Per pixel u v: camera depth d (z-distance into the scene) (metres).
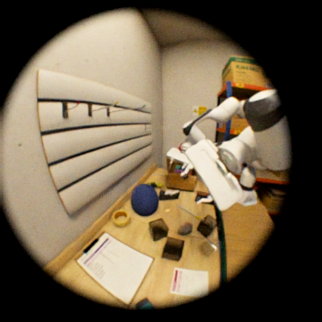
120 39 0.411
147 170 1.084
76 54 0.248
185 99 1.197
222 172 0.222
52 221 0.264
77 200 0.356
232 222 0.410
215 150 0.259
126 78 0.558
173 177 0.818
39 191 0.232
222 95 0.957
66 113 0.278
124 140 0.641
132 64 0.580
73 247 0.313
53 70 0.203
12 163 0.156
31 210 0.200
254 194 0.480
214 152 0.249
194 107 1.178
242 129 0.707
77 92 0.296
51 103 0.224
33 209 0.207
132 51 0.543
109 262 0.311
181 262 0.306
